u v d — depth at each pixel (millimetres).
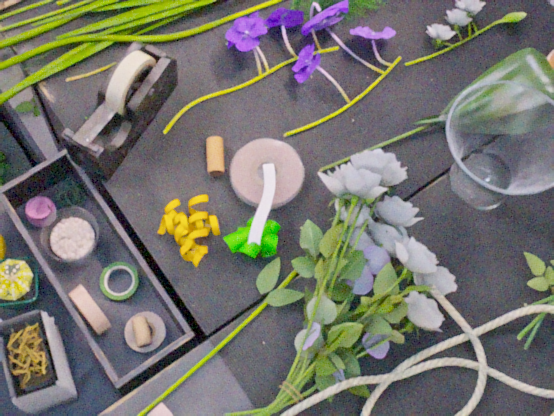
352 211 1133
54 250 1288
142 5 1426
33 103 2350
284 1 1426
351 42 1389
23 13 1421
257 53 1381
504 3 1419
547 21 1401
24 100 2354
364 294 1169
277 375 1153
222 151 1284
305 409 1135
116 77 1220
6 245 1338
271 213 1259
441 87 1349
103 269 1311
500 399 1136
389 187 1186
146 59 1239
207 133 1319
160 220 1255
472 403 1126
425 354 1155
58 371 1136
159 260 1228
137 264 1270
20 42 1399
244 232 1209
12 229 1350
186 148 1308
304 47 1331
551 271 1168
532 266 1197
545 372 1151
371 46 1385
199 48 1386
